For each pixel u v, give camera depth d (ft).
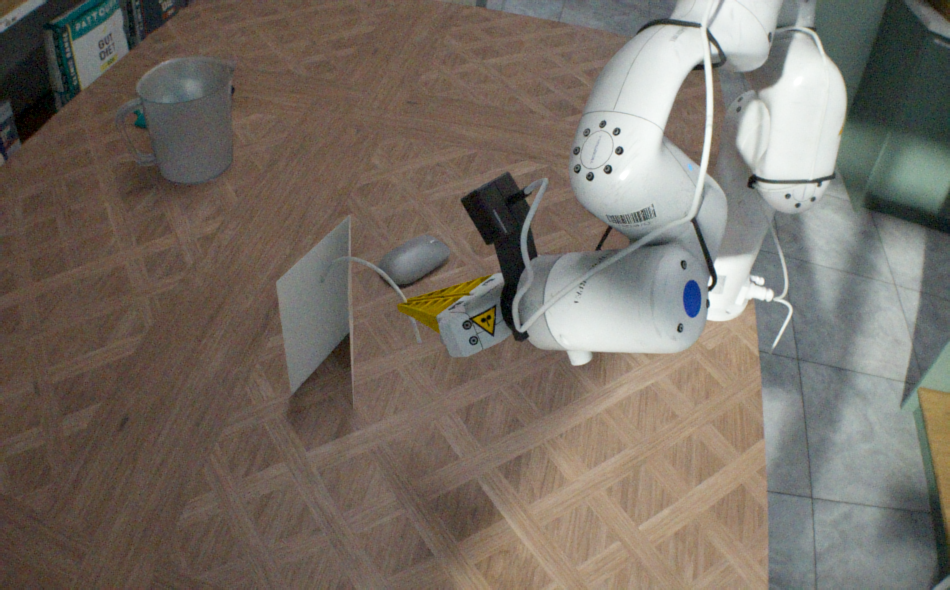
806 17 2.259
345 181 3.709
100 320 2.868
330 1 5.476
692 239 1.650
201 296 3.033
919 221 8.799
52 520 2.166
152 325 2.883
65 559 2.070
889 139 7.990
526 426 2.706
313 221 3.457
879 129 8.214
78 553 2.097
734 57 1.633
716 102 4.795
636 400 2.837
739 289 3.176
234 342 2.867
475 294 2.000
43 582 1.988
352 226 3.453
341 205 3.563
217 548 2.209
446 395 2.781
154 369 2.718
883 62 8.211
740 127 2.675
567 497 2.493
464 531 2.364
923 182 8.205
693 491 2.538
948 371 5.857
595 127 1.576
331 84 4.449
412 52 4.862
